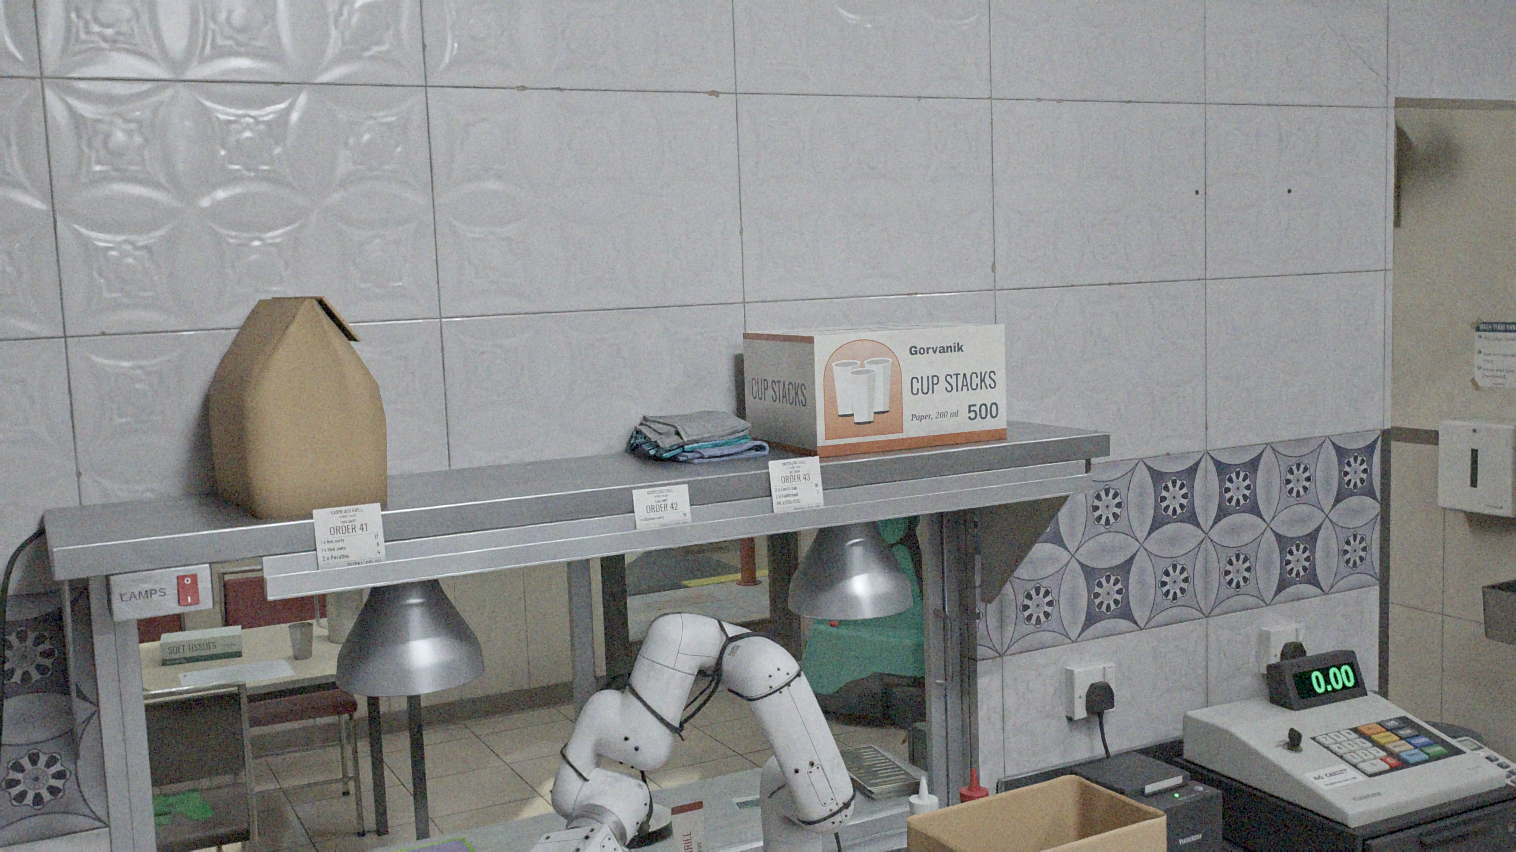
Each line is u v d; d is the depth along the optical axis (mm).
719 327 2099
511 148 1937
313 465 1599
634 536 1712
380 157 1860
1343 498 2718
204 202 1769
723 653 1841
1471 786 2229
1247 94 2526
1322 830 2154
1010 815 1919
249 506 1595
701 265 2078
